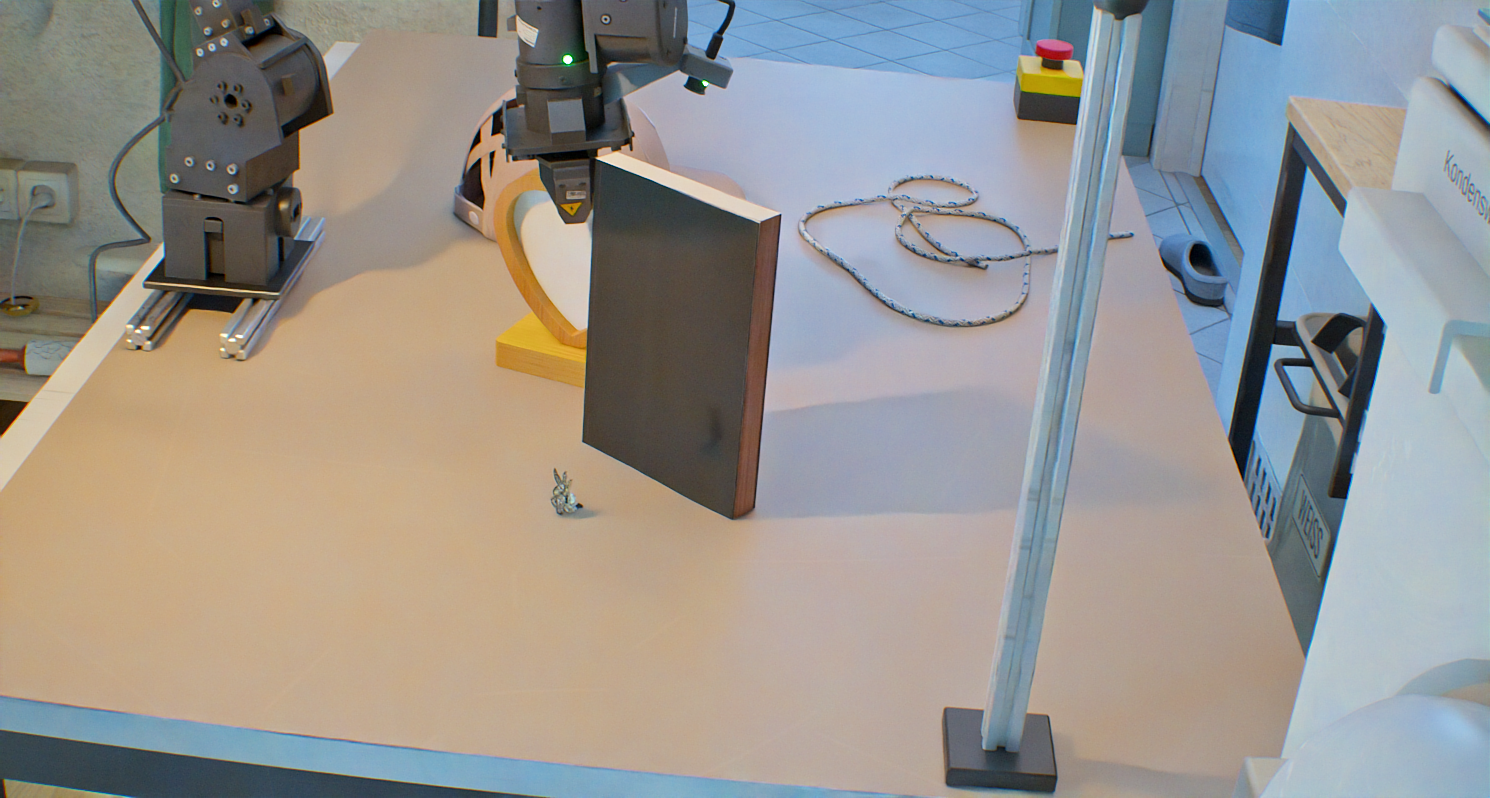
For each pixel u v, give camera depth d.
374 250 1.653
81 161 2.861
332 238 1.670
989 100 2.179
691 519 1.287
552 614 1.171
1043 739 1.073
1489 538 0.632
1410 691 0.700
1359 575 0.767
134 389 1.387
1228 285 3.694
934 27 5.189
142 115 2.829
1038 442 0.979
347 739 1.040
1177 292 3.640
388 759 1.044
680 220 1.246
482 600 1.178
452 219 1.730
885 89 2.183
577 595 1.192
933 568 1.255
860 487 1.345
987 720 1.054
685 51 1.392
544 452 1.354
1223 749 1.094
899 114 2.105
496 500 1.289
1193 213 4.042
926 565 1.258
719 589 1.212
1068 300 0.946
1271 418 2.599
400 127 1.943
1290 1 2.687
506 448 1.355
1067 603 1.228
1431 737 0.577
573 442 1.371
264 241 1.491
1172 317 1.660
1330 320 1.656
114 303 1.524
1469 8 1.896
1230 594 1.252
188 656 1.095
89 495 1.247
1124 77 0.898
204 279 1.506
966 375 1.522
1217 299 3.582
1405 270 0.628
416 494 1.287
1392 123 1.648
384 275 1.607
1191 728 1.112
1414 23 2.085
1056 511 0.996
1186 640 1.198
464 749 1.043
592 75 1.375
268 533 1.225
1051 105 2.116
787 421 1.427
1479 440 0.621
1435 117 0.686
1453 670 0.659
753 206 1.225
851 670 1.142
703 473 1.295
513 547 1.237
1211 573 1.274
